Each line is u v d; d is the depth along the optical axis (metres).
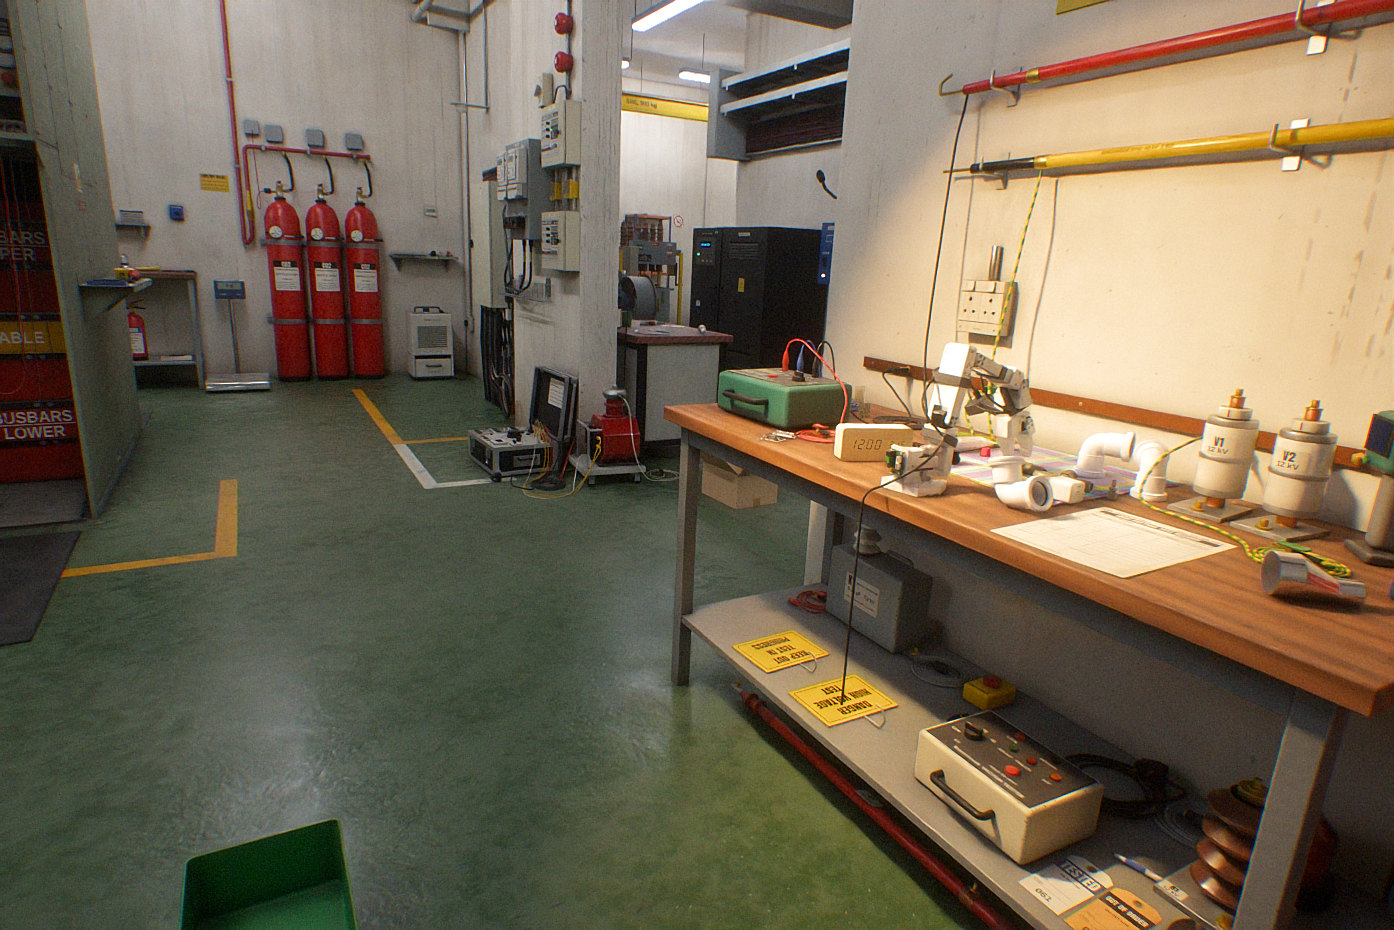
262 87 6.457
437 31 6.970
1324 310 1.308
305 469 4.225
